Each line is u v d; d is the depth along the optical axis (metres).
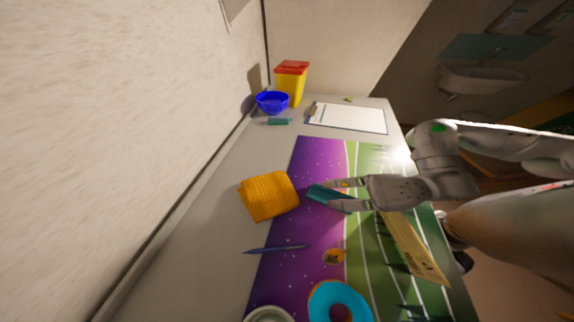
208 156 0.408
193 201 0.352
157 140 0.254
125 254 0.249
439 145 0.256
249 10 0.428
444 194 0.208
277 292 0.244
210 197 0.359
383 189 0.228
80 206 0.180
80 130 0.165
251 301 0.237
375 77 0.625
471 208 0.317
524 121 1.921
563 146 0.200
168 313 0.230
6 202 0.132
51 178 0.153
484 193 1.246
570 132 1.165
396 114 1.709
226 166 0.422
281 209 0.318
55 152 0.152
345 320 0.223
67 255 0.179
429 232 0.303
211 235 0.303
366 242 0.292
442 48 1.088
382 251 0.282
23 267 0.150
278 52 0.602
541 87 1.205
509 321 0.766
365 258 0.274
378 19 0.461
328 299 0.215
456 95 1.205
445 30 0.998
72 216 0.175
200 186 0.363
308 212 0.332
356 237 0.298
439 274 0.217
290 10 0.478
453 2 0.882
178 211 0.311
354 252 0.281
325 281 0.242
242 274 0.261
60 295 0.182
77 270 0.192
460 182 0.207
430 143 0.263
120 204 0.223
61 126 0.151
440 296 0.240
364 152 0.454
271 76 0.707
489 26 0.940
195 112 0.323
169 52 0.238
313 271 0.262
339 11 0.460
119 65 0.183
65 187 0.164
